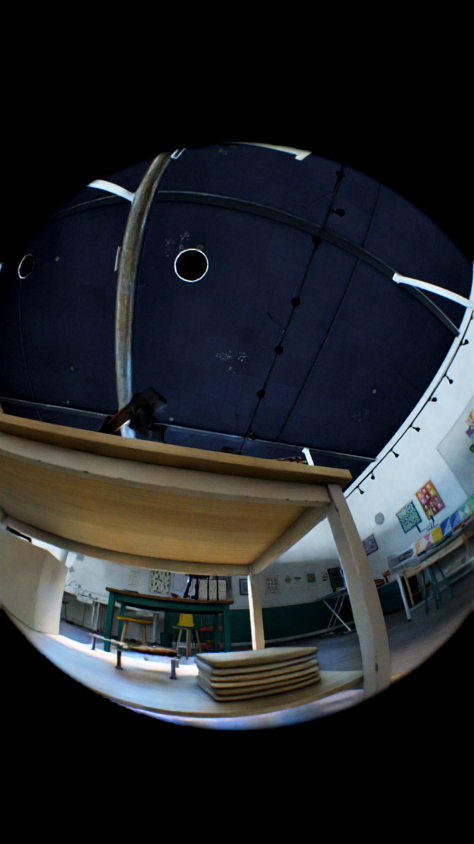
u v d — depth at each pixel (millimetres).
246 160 1405
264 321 3341
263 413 4610
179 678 357
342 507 483
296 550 5908
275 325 3390
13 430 364
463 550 2501
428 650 372
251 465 475
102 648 1397
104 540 766
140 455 436
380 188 1325
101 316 3019
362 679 197
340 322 3339
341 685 196
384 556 4666
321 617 4434
